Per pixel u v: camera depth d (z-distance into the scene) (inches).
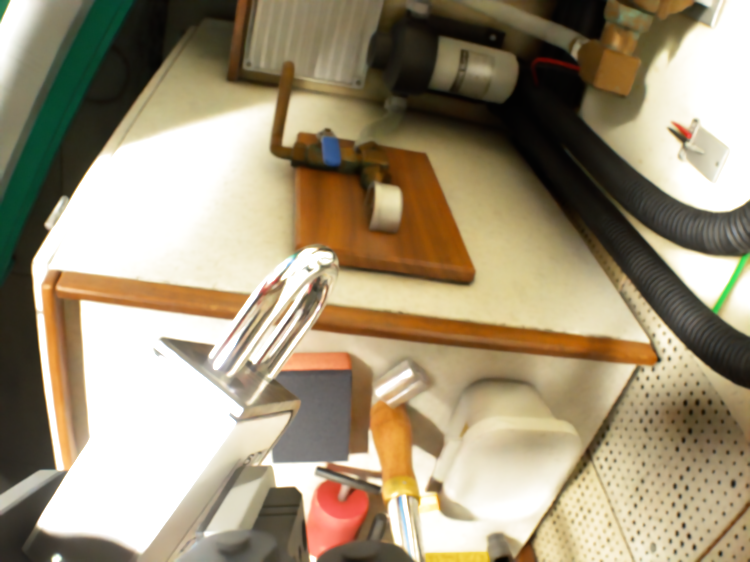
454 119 38.48
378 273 21.91
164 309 18.22
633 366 22.93
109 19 41.68
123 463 4.00
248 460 5.16
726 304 20.38
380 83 36.78
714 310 20.63
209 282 19.32
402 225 23.68
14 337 63.41
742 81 20.38
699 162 22.44
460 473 20.25
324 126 32.45
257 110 32.38
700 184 22.46
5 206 48.71
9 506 4.04
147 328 19.76
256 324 4.25
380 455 20.73
